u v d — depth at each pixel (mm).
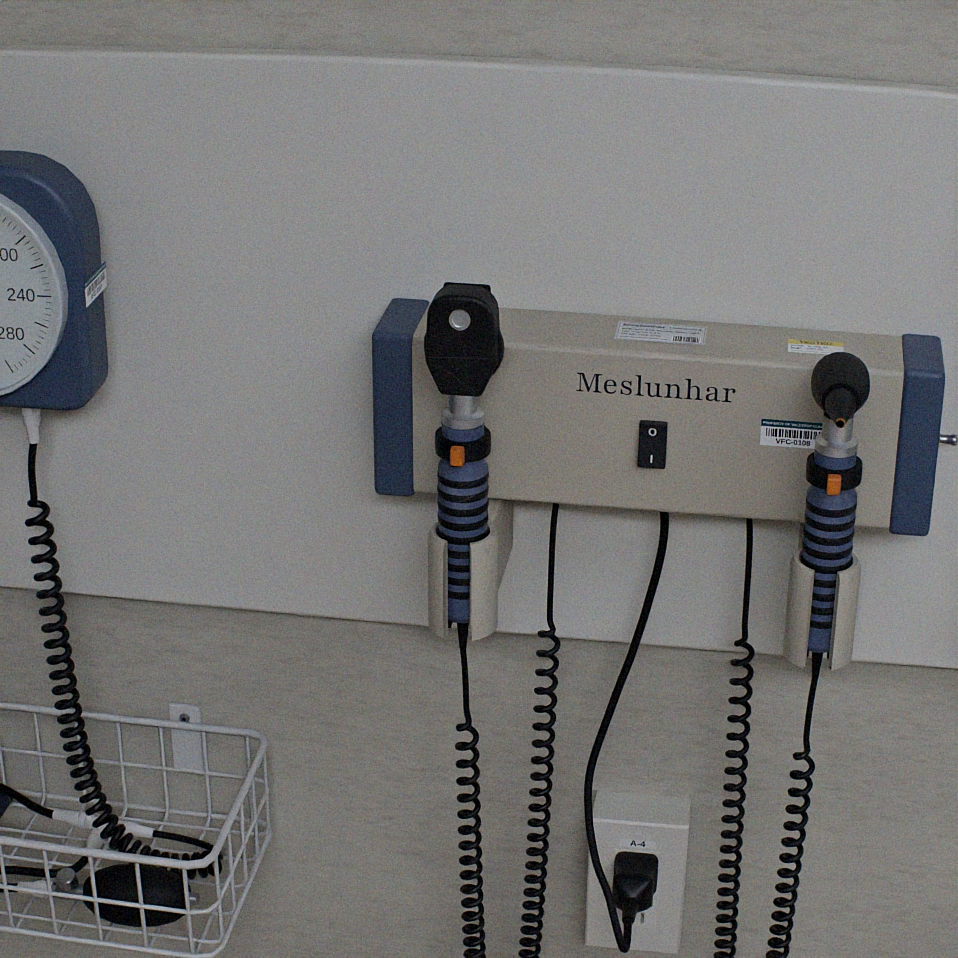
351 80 1232
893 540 1306
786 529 1315
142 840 1539
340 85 1234
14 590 1459
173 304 1316
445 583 1236
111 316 1326
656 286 1258
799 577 1195
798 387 1205
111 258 1308
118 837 1429
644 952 1508
